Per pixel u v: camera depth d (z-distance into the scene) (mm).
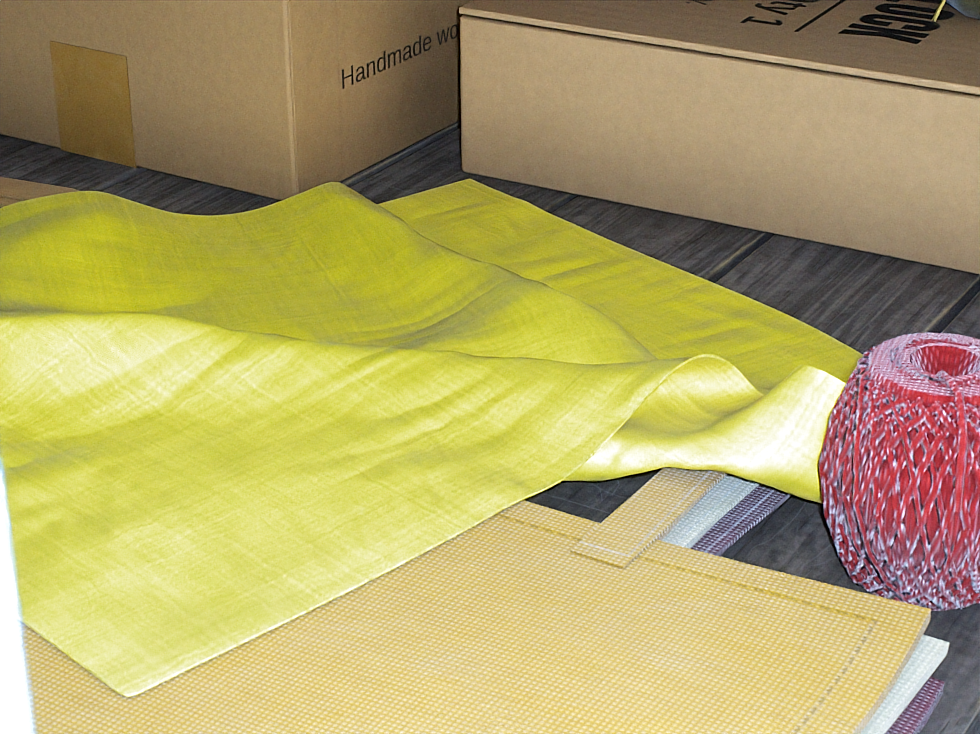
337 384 667
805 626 545
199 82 893
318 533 590
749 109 837
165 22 890
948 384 554
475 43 895
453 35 969
